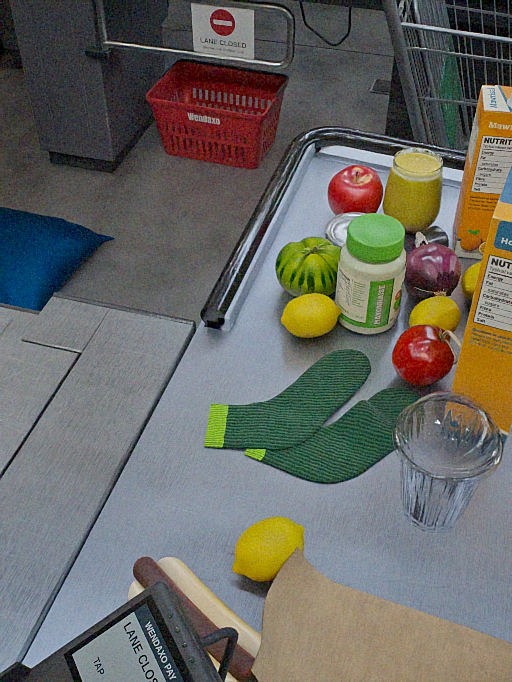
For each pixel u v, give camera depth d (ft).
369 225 3.130
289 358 3.238
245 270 3.502
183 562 2.582
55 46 8.372
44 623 2.436
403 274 3.180
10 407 3.015
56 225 7.941
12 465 2.822
